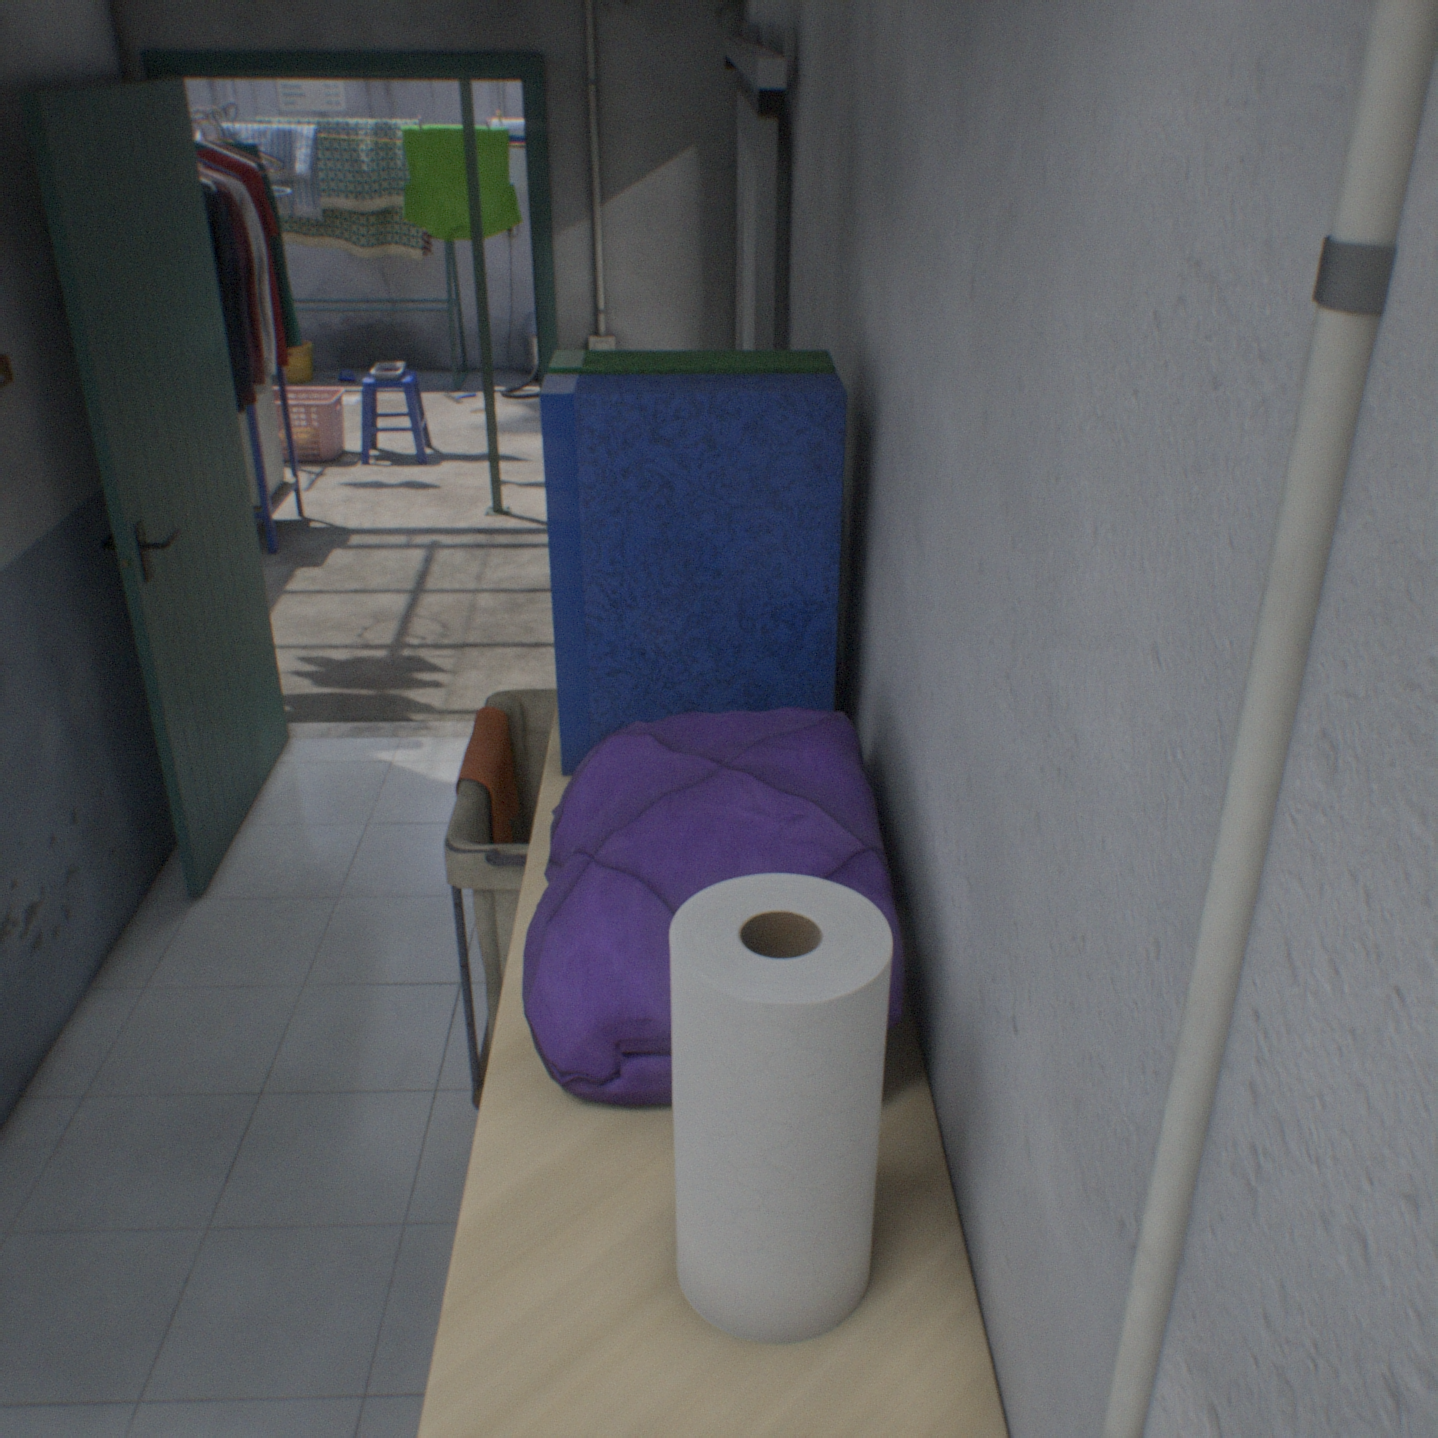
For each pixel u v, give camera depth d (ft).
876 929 2.293
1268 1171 1.260
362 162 23.900
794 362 4.112
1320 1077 1.153
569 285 13.492
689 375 3.954
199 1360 8.424
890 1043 3.184
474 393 29.547
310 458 25.155
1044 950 2.062
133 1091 10.516
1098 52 1.748
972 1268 2.626
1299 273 1.178
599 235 13.228
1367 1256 1.075
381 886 13.002
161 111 11.981
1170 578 1.504
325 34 12.436
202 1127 10.181
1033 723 2.116
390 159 23.996
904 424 3.363
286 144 22.396
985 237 2.424
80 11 11.648
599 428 3.800
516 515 22.626
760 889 2.395
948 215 2.767
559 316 13.622
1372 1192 1.066
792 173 6.881
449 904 12.747
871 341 3.958
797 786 3.300
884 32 3.635
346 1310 8.754
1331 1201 1.135
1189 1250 1.465
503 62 12.545
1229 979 1.325
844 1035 2.179
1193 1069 1.385
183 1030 11.148
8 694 10.304
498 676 17.133
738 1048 2.174
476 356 31.574
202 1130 10.154
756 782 3.299
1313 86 1.149
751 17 11.026
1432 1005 0.977
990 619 2.415
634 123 12.854
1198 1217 1.437
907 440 3.319
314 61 12.491
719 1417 2.332
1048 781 2.030
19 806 10.455
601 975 2.916
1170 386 1.498
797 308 6.651
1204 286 1.396
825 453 3.865
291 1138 10.088
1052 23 1.966
